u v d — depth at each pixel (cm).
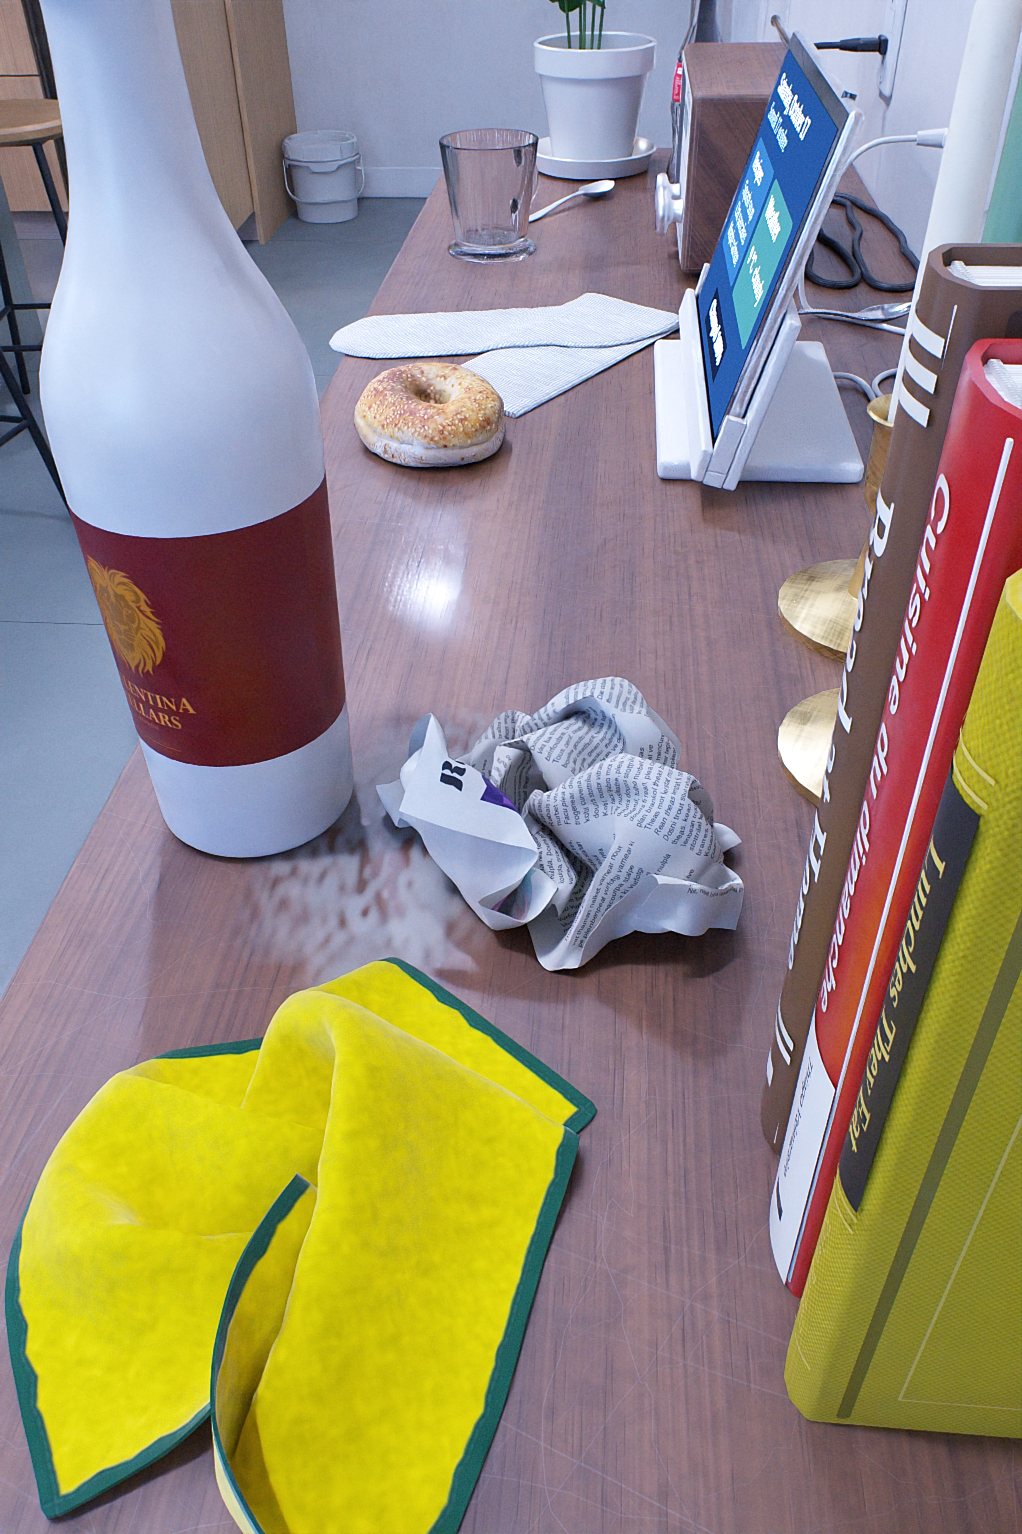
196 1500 27.2
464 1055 36.4
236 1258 30.4
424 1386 28.5
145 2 29.0
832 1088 25.5
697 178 90.1
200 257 32.1
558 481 67.7
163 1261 30.0
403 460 68.8
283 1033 34.5
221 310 32.5
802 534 62.3
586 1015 37.8
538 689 51.8
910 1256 23.3
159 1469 27.7
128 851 44.2
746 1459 27.6
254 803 41.7
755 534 62.4
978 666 18.1
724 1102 35.2
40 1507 27.1
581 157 121.4
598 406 76.1
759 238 65.8
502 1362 29.3
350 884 42.7
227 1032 37.6
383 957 39.8
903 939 19.4
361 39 408.9
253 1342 28.1
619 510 64.8
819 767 46.0
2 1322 30.5
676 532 62.7
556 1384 29.0
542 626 55.8
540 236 106.3
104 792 175.1
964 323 19.0
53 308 33.3
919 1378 26.4
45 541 236.2
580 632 55.3
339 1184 29.9
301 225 412.7
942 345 19.4
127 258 31.5
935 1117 20.4
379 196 439.3
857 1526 26.5
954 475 17.7
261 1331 28.4
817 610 54.7
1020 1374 25.9
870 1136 21.6
